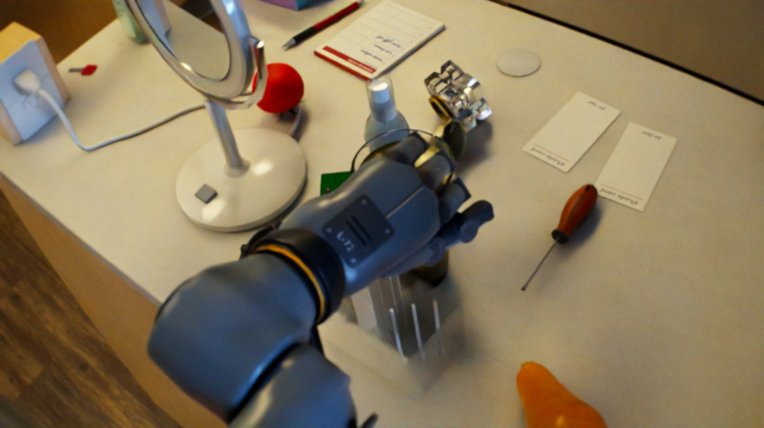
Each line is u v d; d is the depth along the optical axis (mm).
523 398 639
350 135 904
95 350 1859
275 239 473
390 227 511
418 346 679
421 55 984
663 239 756
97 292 1078
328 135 909
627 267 741
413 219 519
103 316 1213
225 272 436
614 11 2152
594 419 581
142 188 892
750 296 699
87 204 887
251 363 402
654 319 699
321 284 467
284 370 408
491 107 907
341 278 483
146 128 954
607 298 721
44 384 1806
